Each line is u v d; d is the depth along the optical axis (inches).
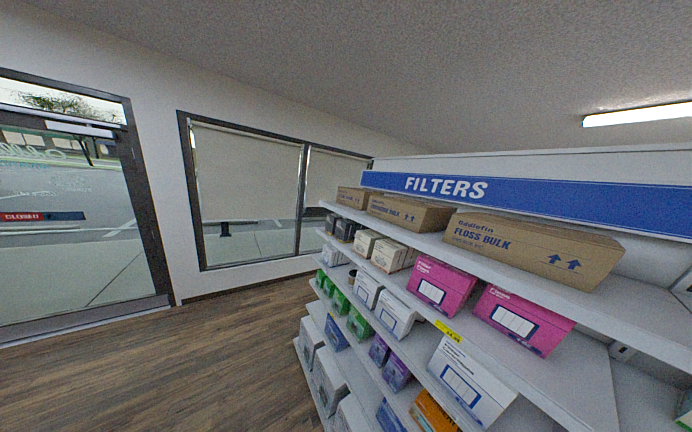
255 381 46.82
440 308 18.52
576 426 10.71
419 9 24.93
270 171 68.67
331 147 77.53
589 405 11.61
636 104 40.44
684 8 20.98
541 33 26.26
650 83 33.51
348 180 90.96
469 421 16.28
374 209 29.14
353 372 35.57
